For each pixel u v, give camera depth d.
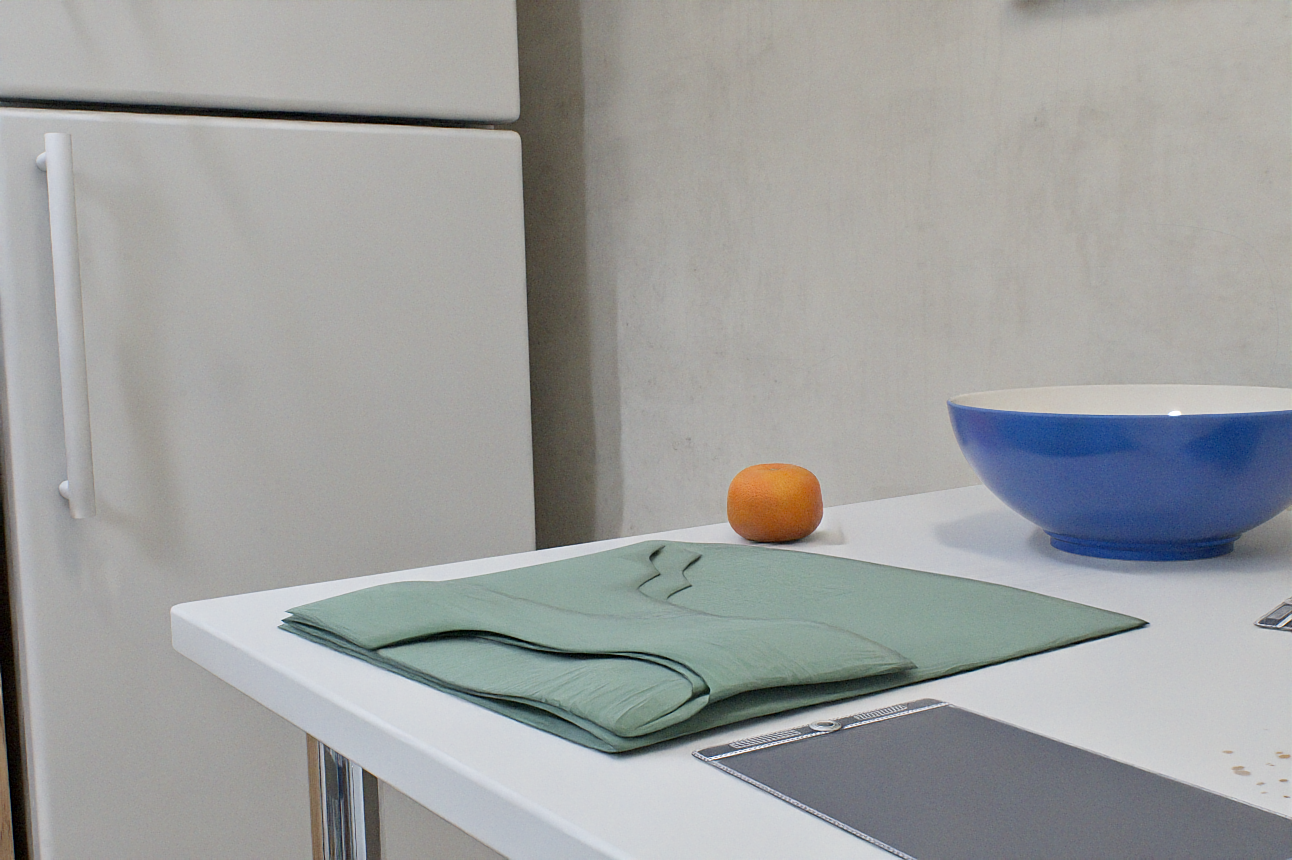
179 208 1.358
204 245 1.374
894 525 0.963
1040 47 1.141
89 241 1.313
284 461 1.433
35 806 1.331
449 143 1.517
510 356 1.575
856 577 0.757
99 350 1.324
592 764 0.493
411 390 1.509
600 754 0.504
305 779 1.467
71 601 1.323
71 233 1.246
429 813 1.553
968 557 0.844
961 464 1.245
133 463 1.348
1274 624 0.662
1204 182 1.031
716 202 1.499
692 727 0.515
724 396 1.514
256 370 1.411
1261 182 0.994
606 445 1.711
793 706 0.542
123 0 1.317
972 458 0.847
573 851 0.435
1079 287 1.128
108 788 1.353
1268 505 0.783
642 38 1.585
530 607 0.682
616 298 1.669
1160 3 1.049
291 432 1.436
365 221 1.467
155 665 1.372
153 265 1.347
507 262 1.566
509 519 1.588
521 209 1.574
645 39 1.581
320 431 1.453
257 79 1.393
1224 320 1.026
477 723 0.545
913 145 1.262
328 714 0.593
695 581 0.766
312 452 1.450
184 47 1.351
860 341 1.337
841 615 0.679
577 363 1.750
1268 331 0.999
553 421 1.808
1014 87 1.165
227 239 1.386
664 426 1.609
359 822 0.754
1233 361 1.023
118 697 1.353
